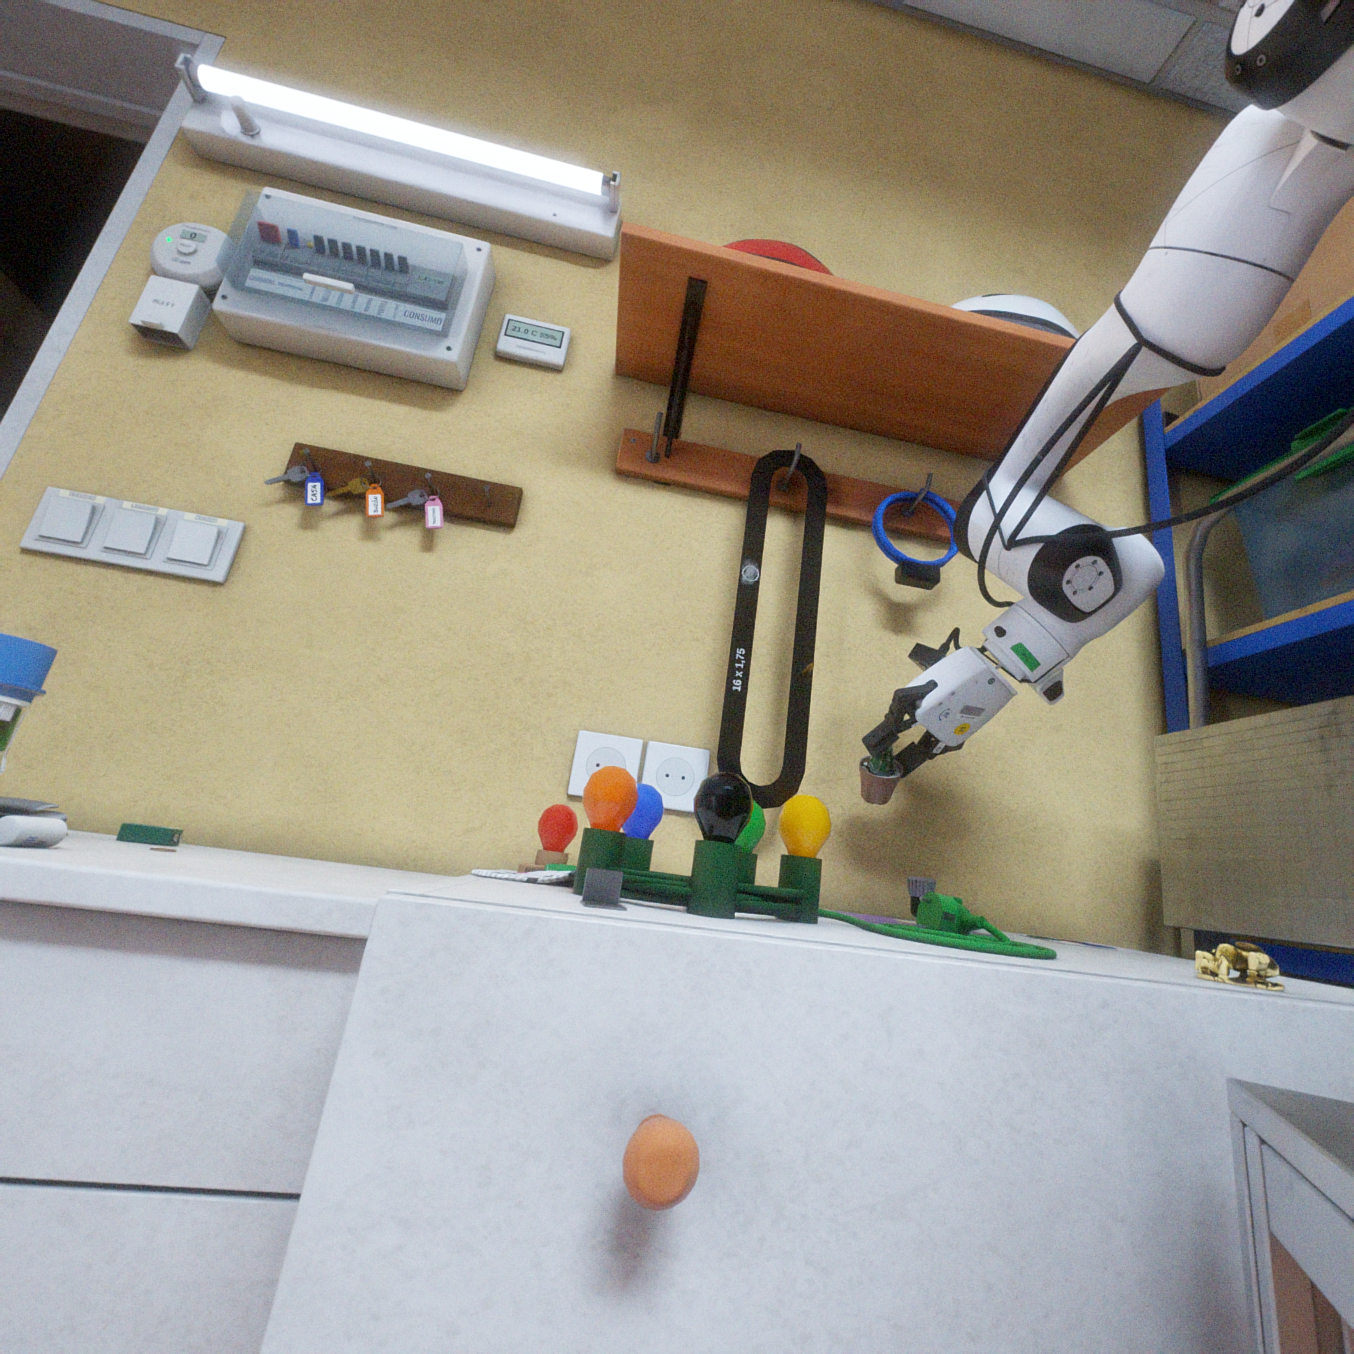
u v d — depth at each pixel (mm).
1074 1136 348
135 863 446
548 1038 317
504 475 911
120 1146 378
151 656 770
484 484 887
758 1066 330
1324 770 638
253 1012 406
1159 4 1282
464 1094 305
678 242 769
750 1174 317
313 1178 287
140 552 785
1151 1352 327
